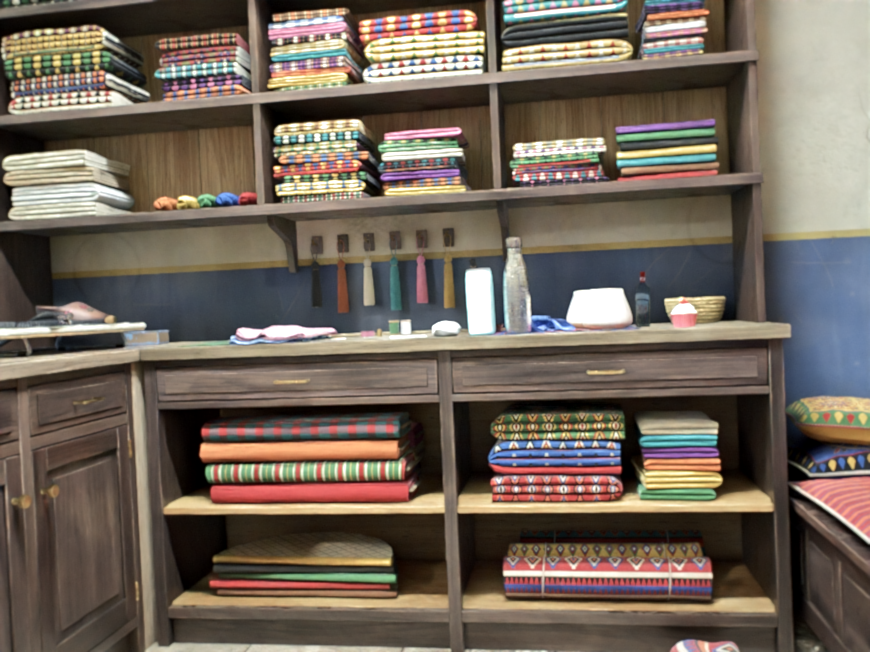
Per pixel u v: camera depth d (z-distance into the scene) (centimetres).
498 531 270.2
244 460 238.9
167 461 245.1
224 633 240.2
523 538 257.5
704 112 256.9
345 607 233.5
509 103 265.4
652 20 236.5
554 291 266.9
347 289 277.4
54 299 293.8
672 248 260.9
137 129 278.9
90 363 212.4
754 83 227.0
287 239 271.3
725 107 256.0
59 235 290.1
